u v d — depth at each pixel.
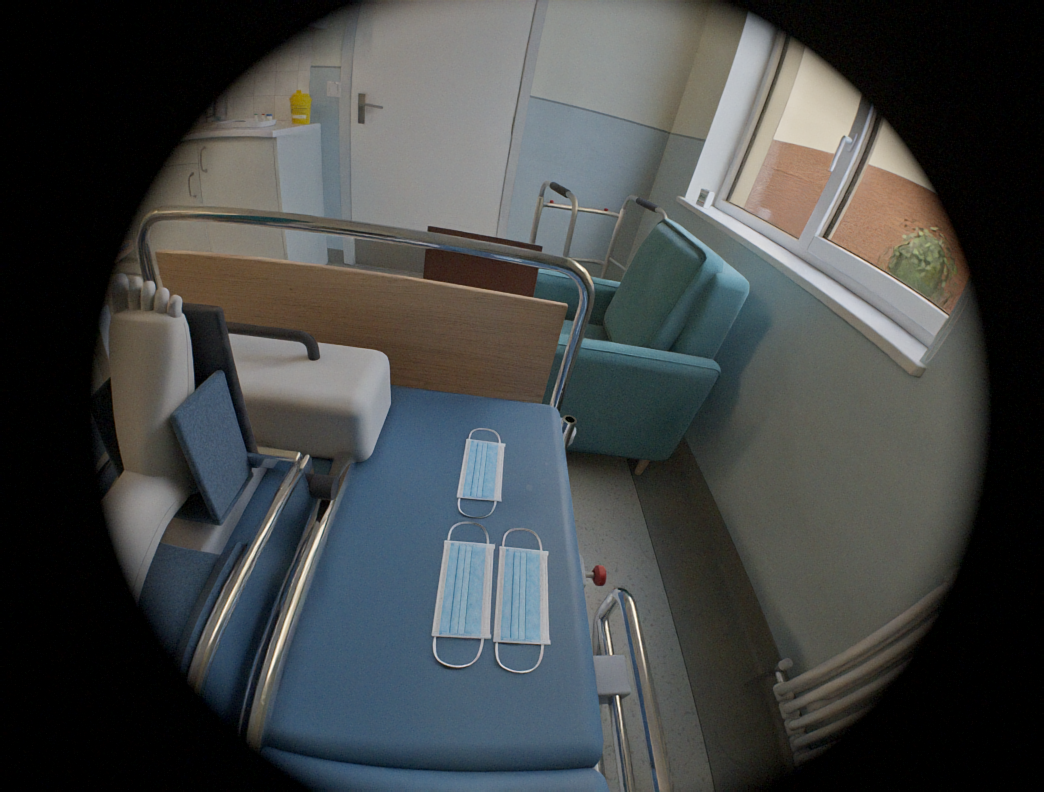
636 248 2.620
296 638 0.392
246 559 0.343
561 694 0.410
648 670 0.474
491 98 2.080
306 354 0.575
